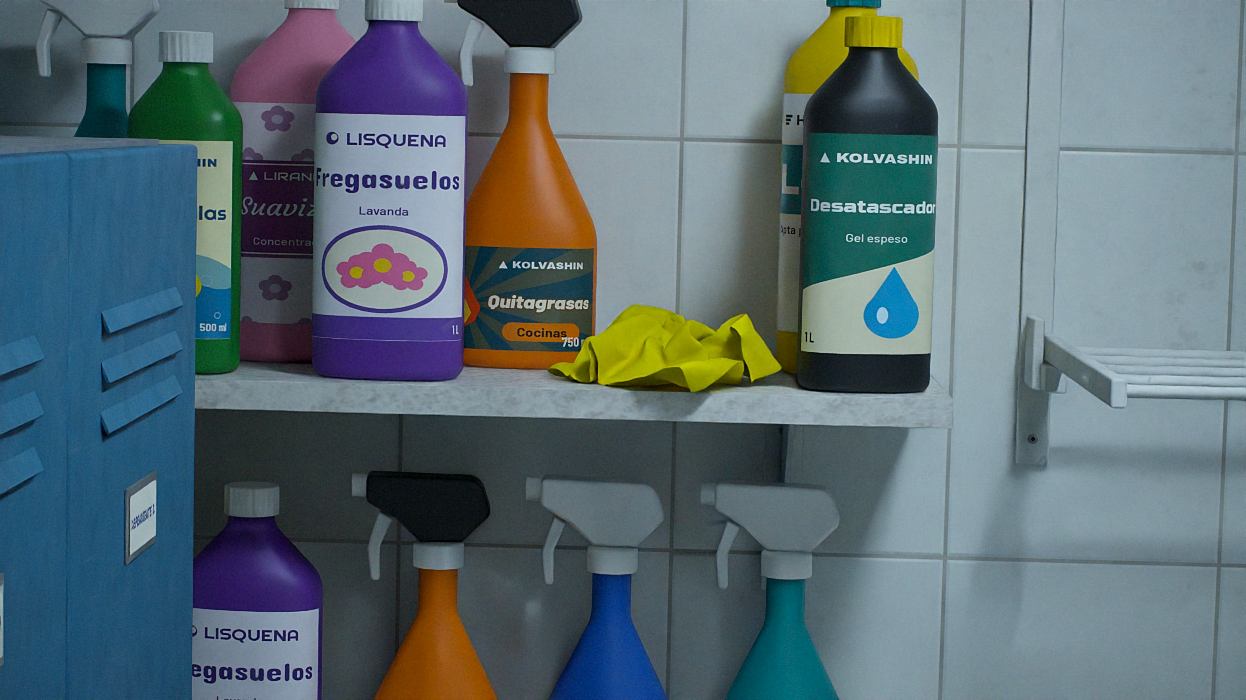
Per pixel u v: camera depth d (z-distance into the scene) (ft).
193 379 4.747
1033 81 6.582
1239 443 6.661
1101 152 6.612
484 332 6.334
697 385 5.856
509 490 6.718
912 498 6.694
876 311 5.956
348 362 5.998
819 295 5.963
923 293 5.989
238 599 6.256
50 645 3.715
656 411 5.927
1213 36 6.581
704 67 6.620
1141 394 5.485
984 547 6.699
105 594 4.064
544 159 6.323
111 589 4.106
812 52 6.294
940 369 6.666
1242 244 6.621
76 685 3.882
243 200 6.330
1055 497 6.684
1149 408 6.660
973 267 6.643
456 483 6.282
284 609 6.259
